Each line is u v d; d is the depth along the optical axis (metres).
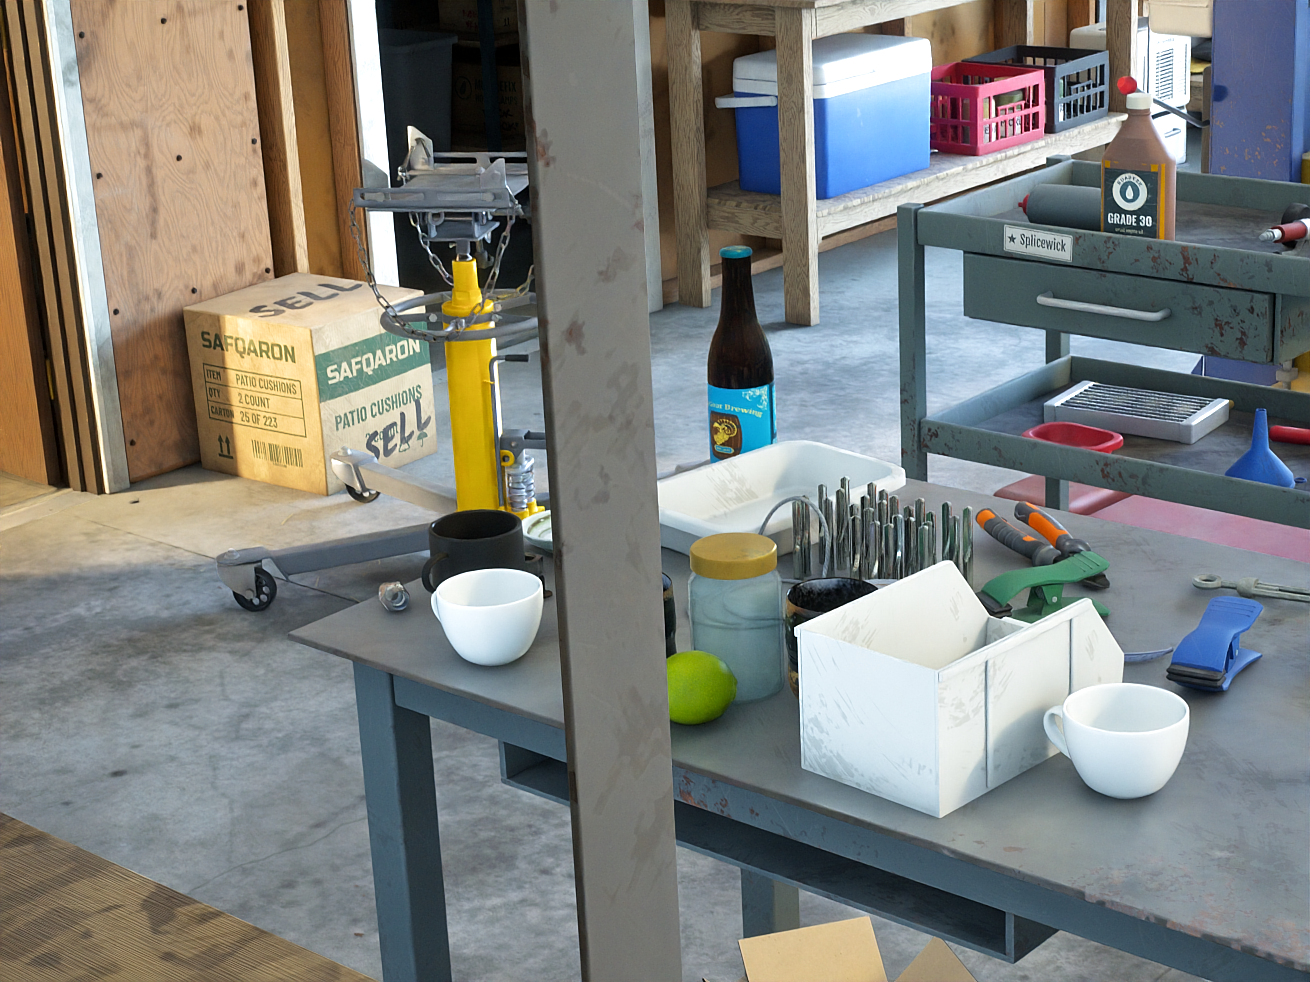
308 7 5.682
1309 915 1.673
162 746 4.076
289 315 5.280
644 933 0.612
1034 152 7.128
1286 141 5.089
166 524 5.159
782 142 6.318
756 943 2.593
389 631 2.254
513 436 4.740
